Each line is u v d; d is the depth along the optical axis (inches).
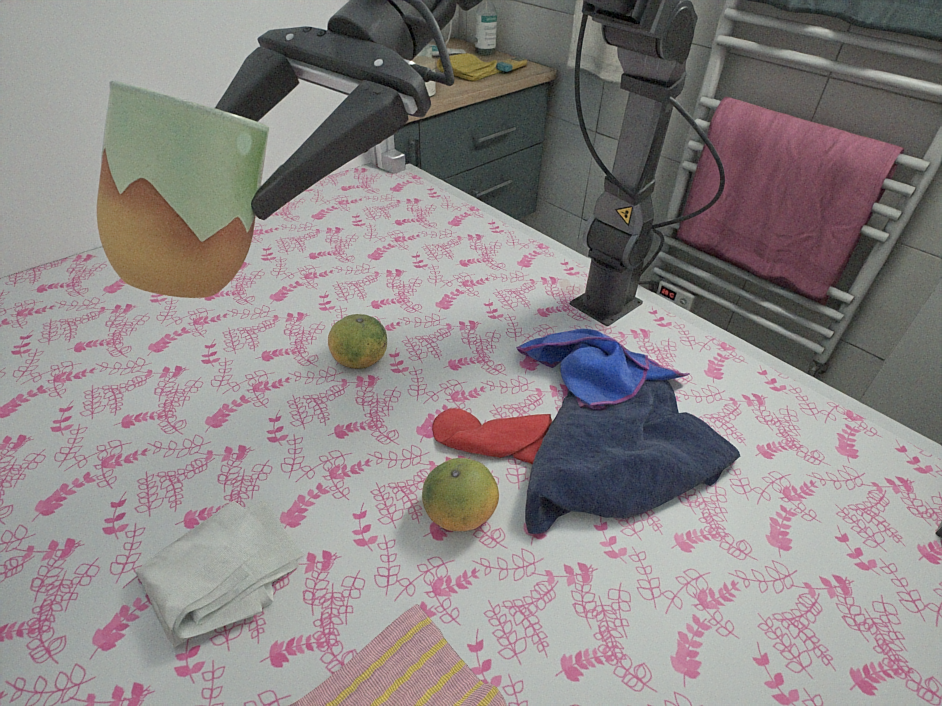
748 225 59.08
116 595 21.81
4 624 20.88
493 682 20.04
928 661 21.11
